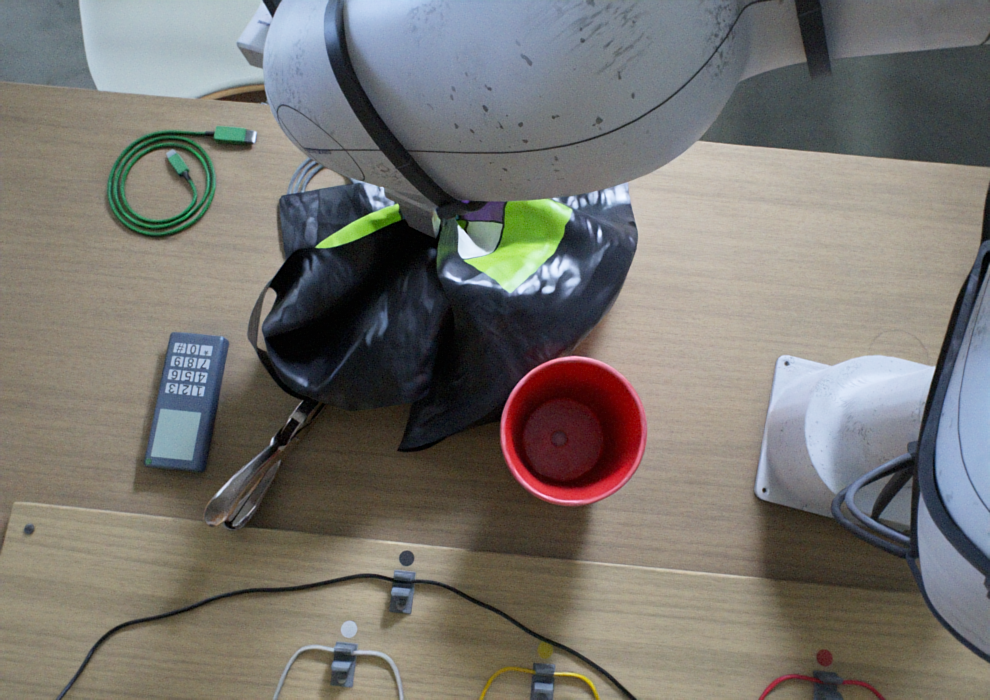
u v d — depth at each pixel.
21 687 0.487
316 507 0.527
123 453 0.536
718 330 0.559
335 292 0.455
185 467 0.518
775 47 0.149
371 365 0.453
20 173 0.590
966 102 1.555
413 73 0.154
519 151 0.155
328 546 0.509
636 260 0.572
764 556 0.519
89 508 0.526
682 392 0.547
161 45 1.102
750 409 0.544
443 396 0.502
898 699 0.485
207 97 0.955
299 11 0.184
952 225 0.579
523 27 0.132
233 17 1.121
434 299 0.461
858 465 0.444
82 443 0.538
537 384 0.479
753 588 0.502
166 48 1.101
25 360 0.553
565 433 0.531
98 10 1.110
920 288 0.567
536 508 0.527
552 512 0.526
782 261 0.572
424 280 0.463
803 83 1.566
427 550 0.508
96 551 0.508
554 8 0.128
